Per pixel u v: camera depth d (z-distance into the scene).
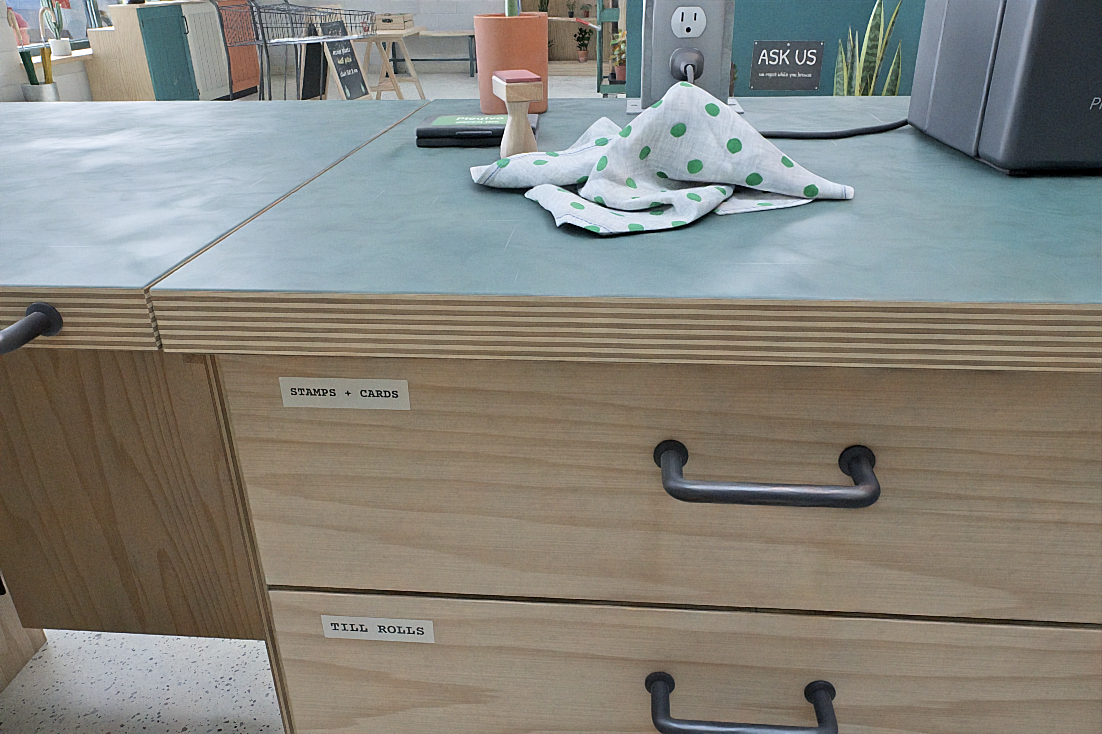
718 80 0.851
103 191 0.601
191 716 1.295
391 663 0.528
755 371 0.419
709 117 0.528
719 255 0.442
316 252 0.460
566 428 0.443
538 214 0.522
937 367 0.392
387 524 0.481
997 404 0.415
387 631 0.516
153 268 0.441
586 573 0.483
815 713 0.492
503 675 0.524
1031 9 0.541
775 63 2.666
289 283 0.415
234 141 0.770
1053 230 0.471
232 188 0.601
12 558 1.286
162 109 0.962
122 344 0.430
